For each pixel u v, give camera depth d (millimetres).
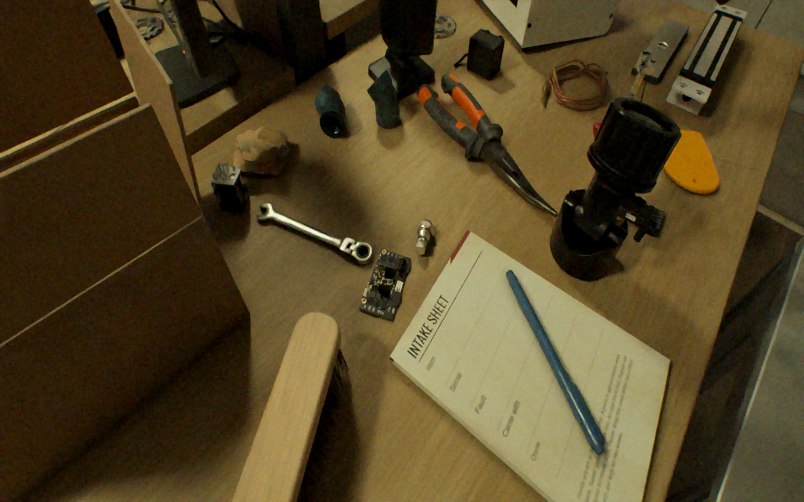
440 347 339
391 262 395
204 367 339
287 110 541
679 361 338
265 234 420
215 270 309
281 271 393
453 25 661
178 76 551
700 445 1006
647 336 351
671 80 574
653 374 324
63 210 204
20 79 304
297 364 283
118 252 243
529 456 291
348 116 532
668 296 374
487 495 284
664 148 302
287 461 247
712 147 492
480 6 708
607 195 342
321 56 613
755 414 336
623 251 404
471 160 482
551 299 365
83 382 273
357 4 626
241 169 449
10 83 301
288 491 238
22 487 278
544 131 511
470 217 431
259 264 398
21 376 240
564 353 335
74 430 287
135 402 315
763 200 1473
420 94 514
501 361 332
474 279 377
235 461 298
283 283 385
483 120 487
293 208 440
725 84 567
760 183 456
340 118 485
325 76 587
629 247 406
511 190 453
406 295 377
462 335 345
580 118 526
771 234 1383
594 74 584
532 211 435
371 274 390
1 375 232
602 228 355
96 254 232
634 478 282
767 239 1371
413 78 555
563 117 527
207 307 321
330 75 588
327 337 294
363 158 485
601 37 644
